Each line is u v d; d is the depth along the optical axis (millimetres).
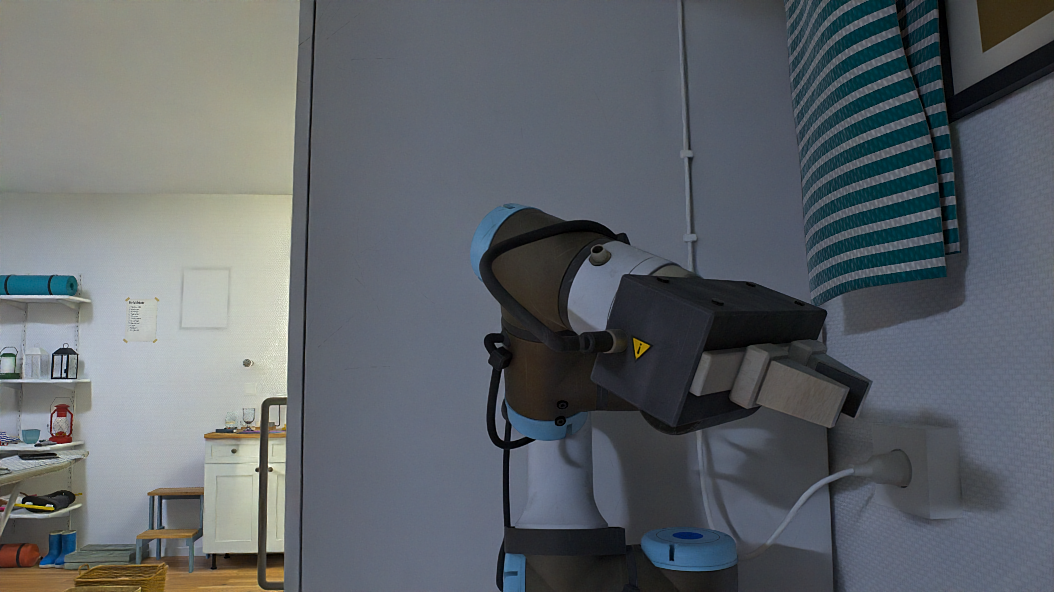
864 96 634
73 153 3800
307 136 818
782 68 896
